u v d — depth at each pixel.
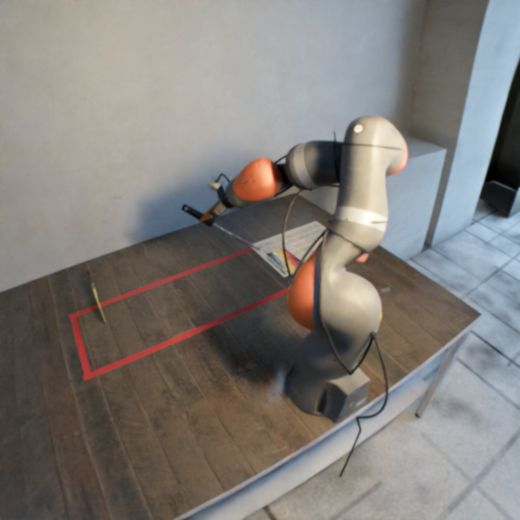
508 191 4.075
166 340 1.286
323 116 2.195
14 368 1.161
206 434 0.984
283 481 1.365
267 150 2.114
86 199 1.689
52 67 1.299
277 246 1.751
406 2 2.035
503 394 1.846
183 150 1.838
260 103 1.924
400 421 1.789
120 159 1.682
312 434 0.974
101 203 1.743
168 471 0.888
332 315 0.824
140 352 1.240
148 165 1.778
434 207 2.761
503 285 2.637
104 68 1.417
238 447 0.950
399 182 2.215
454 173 2.551
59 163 1.527
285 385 1.119
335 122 2.271
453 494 1.436
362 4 1.888
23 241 1.605
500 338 2.196
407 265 1.599
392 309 1.375
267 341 1.273
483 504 1.386
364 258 1.643
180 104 1.696
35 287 1.543
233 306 1.424
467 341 2.204
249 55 1.736
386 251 1.693
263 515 1.434
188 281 1.557
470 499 1.409
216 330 1.323
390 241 2.510
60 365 1.182
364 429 1.543
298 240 1.788
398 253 2.663
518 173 3.978
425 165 2.282
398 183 2.215
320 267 0.843
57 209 1.629
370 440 1.716
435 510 1.388
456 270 2.824
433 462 1.576
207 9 1.500
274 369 1.173
